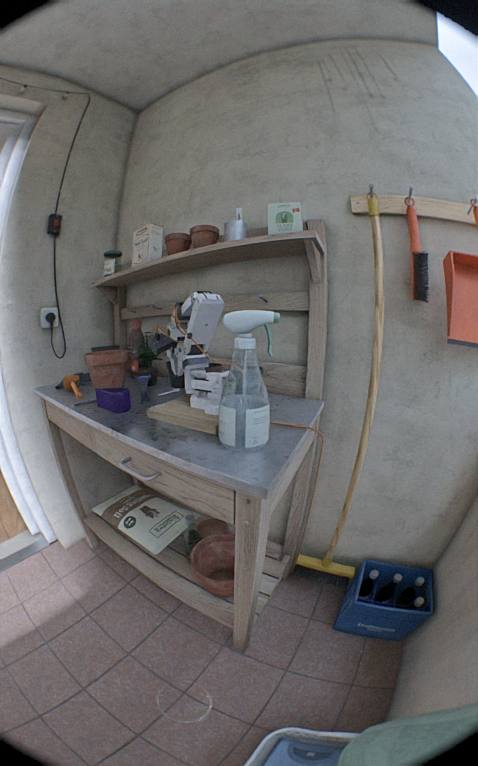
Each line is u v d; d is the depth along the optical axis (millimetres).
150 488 1189
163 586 625
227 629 604
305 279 627
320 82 361
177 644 521
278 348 713
